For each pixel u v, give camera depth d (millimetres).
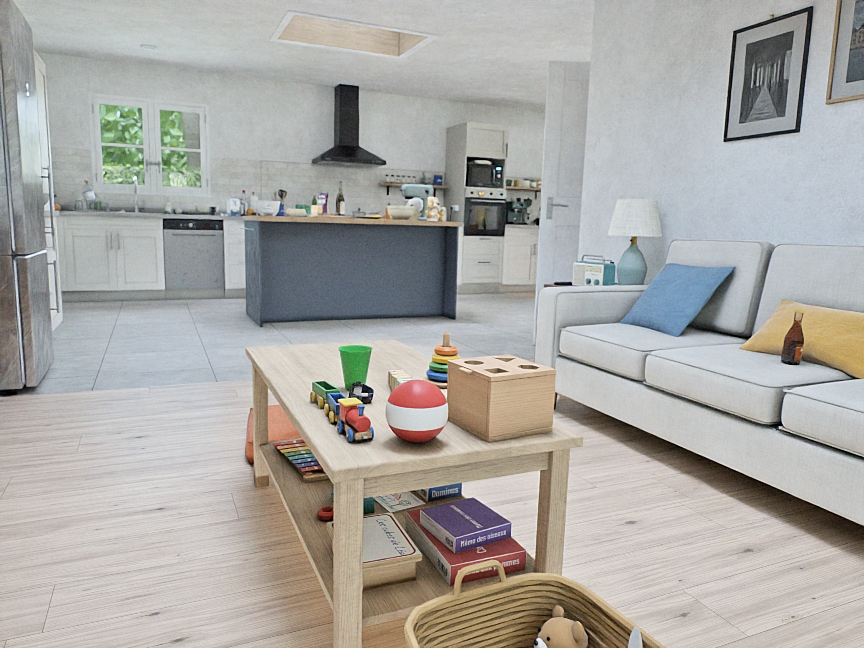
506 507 1974
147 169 6862
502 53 5914
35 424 2625
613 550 1728
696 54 3247
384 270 5775
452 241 5846
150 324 5148
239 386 3315
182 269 6654
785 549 1760
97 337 4536
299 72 6900
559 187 4510
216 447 2420
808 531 1871
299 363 1824
